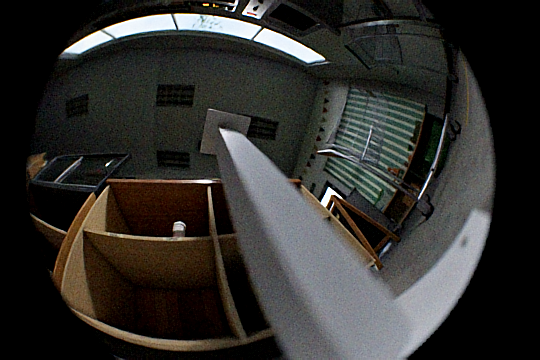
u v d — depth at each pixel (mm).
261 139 3899
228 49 2464
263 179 247
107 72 1365
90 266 182
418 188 1124
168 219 790
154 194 674
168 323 391
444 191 234
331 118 3140
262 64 2879
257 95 3274
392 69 1098
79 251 149
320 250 128
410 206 1234
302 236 143
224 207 913
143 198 652
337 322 53
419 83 889
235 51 2560
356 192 1530
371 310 57
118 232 531
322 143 3486
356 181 2535
